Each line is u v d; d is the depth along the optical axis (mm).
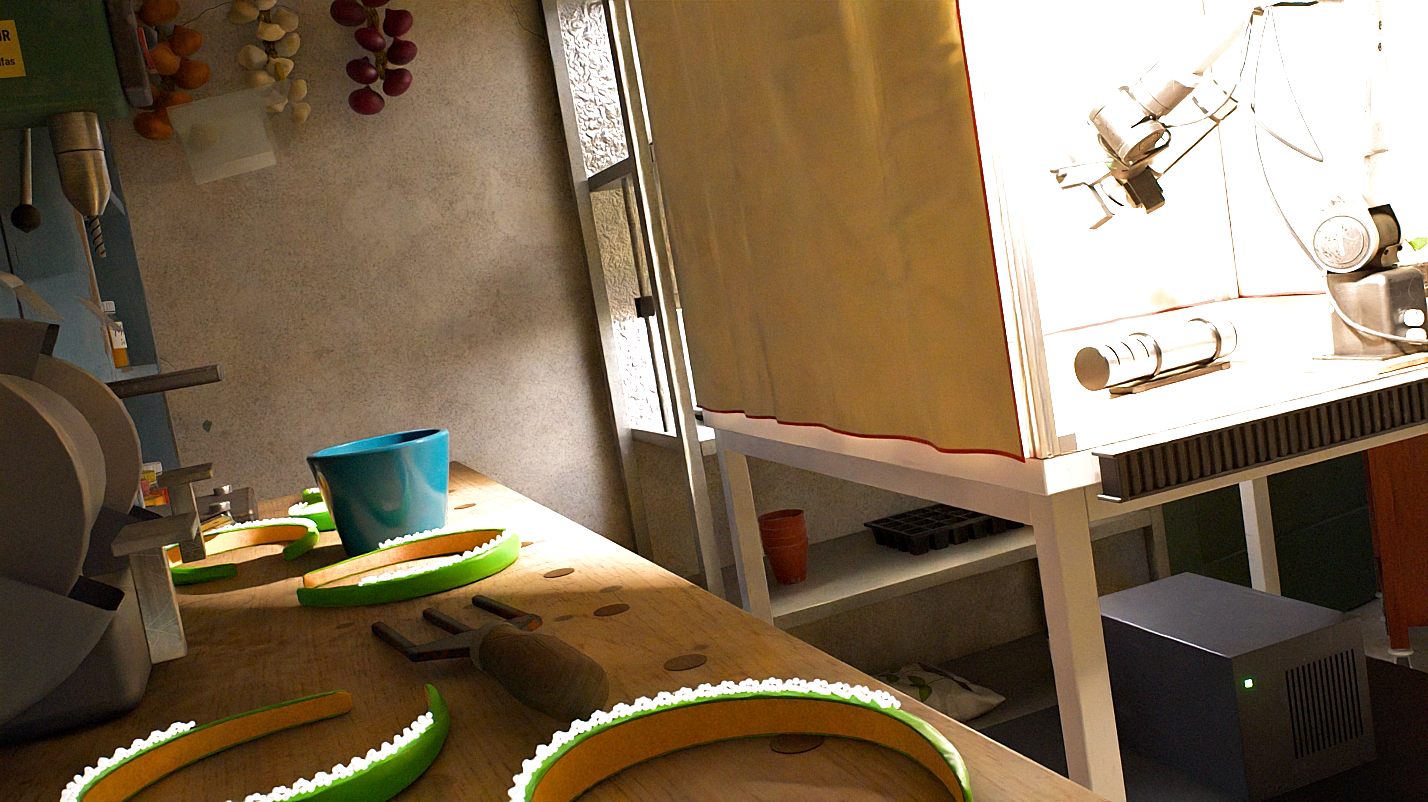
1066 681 1094
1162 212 2232
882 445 1336
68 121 1123
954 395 1129
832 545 2539
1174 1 2214
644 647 584
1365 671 1720
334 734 532
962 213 1075
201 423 2159
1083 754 1090
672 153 1772
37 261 1356
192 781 503
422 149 2283
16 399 519
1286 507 2872
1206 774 1737
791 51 1317
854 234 1278
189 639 761
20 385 647
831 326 1352
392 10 2181
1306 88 2029
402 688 583
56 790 520
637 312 2220
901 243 1174
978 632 2766
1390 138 1897
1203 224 2255
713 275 1742
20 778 544
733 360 1740
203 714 595
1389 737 1793
